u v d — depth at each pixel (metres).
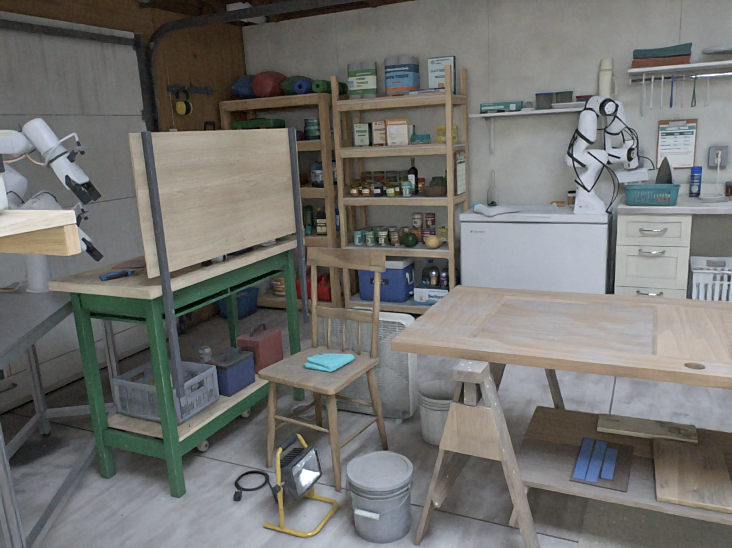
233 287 2.843
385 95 4.722
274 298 5.067
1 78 3.228
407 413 3.060
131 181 4.067
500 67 4.309
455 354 1.917
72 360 3.718
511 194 4.482
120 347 4.054
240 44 5.123
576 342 1.929
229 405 2.733
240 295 4.891
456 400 1.905
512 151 4.407
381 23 4.605
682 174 3.975
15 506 1.910
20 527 1.930
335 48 4.810
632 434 2.254
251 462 2.706
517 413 3.030
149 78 4.182
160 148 2.205
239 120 5.163
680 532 2.099
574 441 2.242
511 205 4.160
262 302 5.117
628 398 3.127
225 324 4.759
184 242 2.344
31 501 2.497
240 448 2.834
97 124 3.796
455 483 2.462
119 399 2.665
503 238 3.987
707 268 3.892
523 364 1.827
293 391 3.437
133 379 3.741
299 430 2.977
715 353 1.754
